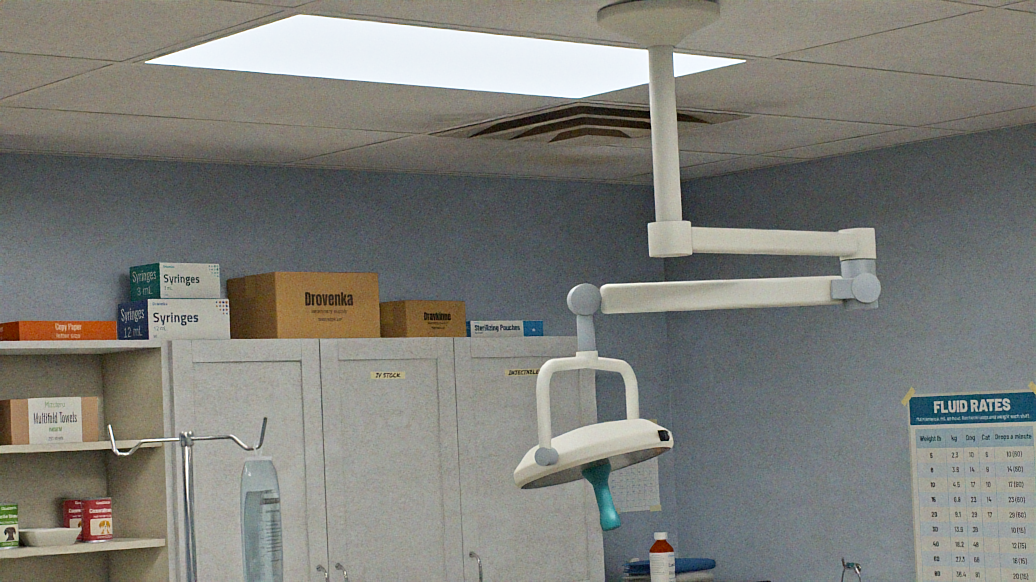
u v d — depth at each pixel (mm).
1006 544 6131
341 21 4161
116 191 5916
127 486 5732
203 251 6074
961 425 6252
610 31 4408
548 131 5608
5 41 4217
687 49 4648
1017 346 6109
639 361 7077
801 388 6718
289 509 5803
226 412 5704
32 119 5201
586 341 4390
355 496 5940
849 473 6569
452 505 6137
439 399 6138
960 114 5857
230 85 4848
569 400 6451
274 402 5800
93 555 5774
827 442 6636
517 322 6541
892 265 6450
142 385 5678
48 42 4247
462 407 6187
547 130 5624
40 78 4645
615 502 6959
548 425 4228
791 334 6751
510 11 4153
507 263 6761
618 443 4242
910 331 6397
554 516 6379
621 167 6677
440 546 6109
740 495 6909
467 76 4858
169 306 5750
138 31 4179
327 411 5895
